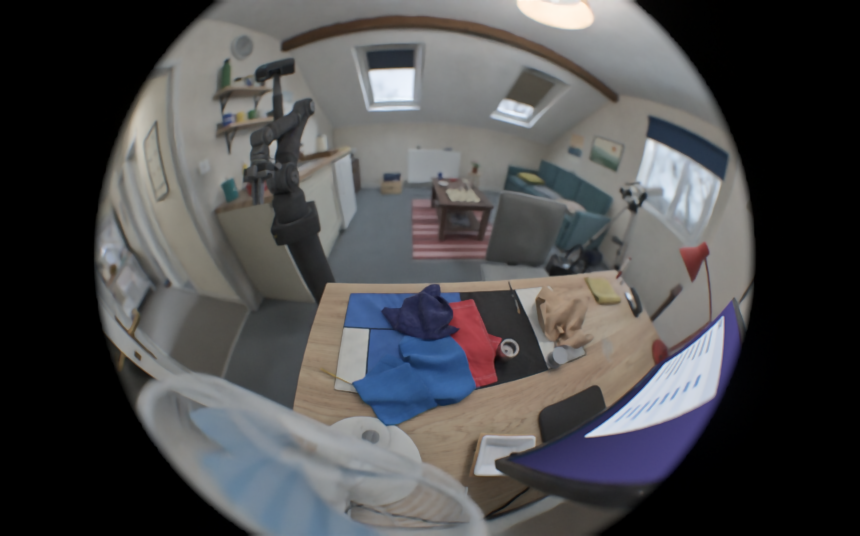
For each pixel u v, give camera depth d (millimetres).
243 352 843
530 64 1144
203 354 661
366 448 94
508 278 977
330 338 414
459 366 373
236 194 767
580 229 1727
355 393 317
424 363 359
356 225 2229
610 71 579
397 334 443
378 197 2935
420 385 324
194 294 1056
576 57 721
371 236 2051
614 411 123
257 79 303
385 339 430
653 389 82
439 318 432
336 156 1557
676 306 274
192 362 544
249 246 916
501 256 1045
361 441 130
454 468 196
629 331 386
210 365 631
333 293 529
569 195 2318
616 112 1088
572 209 1839
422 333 434
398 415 286
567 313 438
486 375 360
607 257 1816
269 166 408
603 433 82
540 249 990
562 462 73
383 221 2319
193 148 382
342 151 1732
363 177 3159
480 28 785
